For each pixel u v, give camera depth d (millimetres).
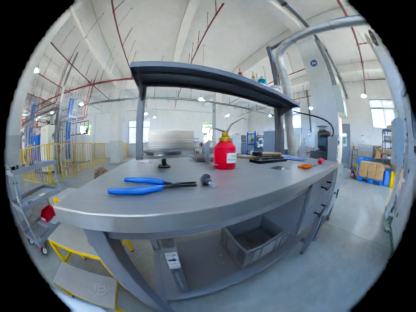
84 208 88
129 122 7718
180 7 1306
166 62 384
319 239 672
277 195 197
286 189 208
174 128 9018
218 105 6761
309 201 348
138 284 139
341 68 1888
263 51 2946
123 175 266
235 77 511
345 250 350
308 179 252
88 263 316
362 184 1392
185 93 7910
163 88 5658
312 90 1775
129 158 7164
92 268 299
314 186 350
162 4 1057
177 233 174
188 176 293
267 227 804
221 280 414
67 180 1699
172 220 129
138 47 2618
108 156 7171
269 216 535
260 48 3017
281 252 553
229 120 10598
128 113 7469
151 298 148
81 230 337
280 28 1741
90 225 85
